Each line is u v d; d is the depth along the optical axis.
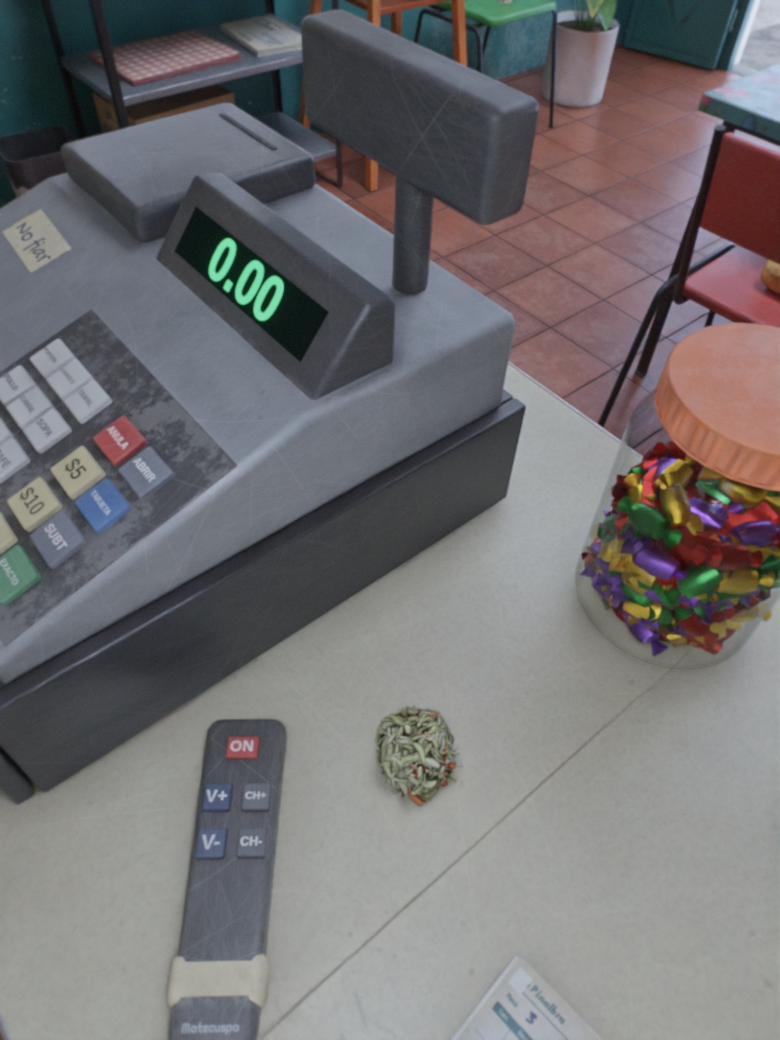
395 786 0.425
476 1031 0.345
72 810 0.417
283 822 0.417
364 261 0.472
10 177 2.287
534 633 0.502
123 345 0.426
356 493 0.444
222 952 0.358
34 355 0.431
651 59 3.840
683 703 0.472
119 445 0.384
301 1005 0.361
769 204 1.314
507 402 0.503
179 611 0.392
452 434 0.480
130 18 2.425
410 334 0.424
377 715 0.460
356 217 0.507
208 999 0.345
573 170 2.988
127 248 0.472
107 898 0.389
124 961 0.370
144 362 0.417
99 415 0.402
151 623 0.383
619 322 2.321
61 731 0.390
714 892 0.401
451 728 0.456
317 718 0.457
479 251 2.564
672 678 0.484
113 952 0.373
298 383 0.390
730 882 0.404
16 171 2.250
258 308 0.409
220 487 0.367
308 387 0.386
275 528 0.415
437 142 0.358
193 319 0.427
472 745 0.450
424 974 0.371
